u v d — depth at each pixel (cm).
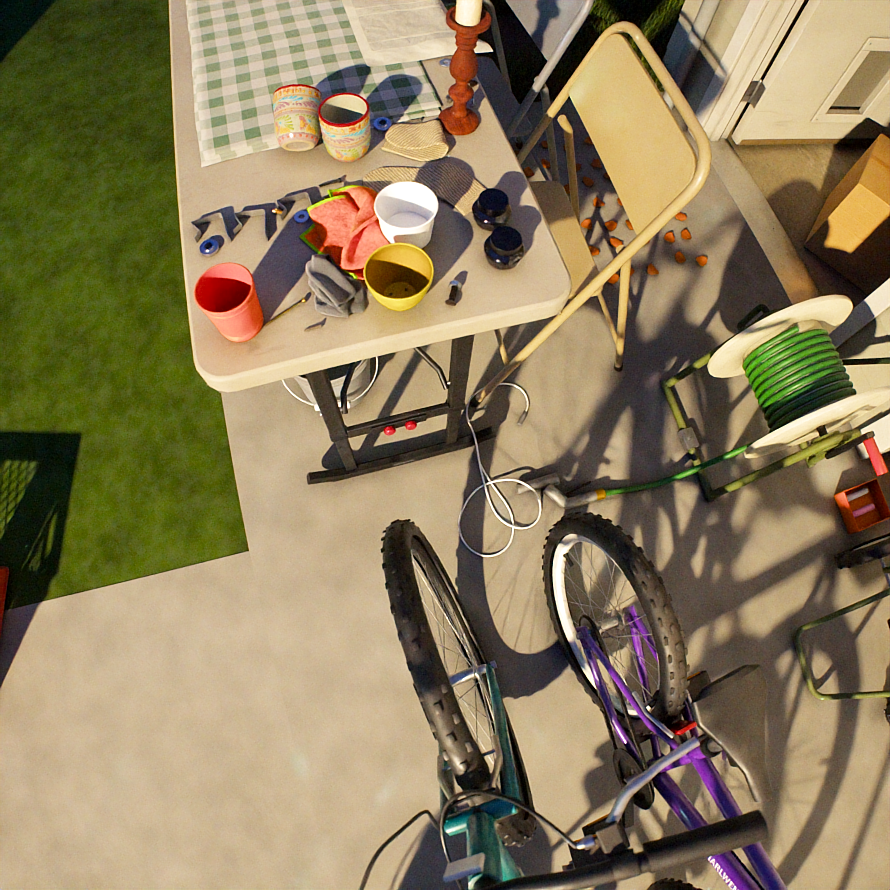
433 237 93.6
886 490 163.9
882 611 151.7
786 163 204.7
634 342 173.6
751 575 153.5
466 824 71.3
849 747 139.2
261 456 156.8
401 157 98.9
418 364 167.5
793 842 130.9
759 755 83.5
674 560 153.9
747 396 170.4
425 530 153.1
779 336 129.4
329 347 86.6
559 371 169.2
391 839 57.0
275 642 142.3
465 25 80.3
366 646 143.3
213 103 101.3
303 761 133.7
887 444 153.9
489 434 154.9
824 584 153.6
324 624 144.4
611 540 110.0
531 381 167.7
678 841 48.7
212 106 101.0
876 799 134.7
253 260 90.8
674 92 90.1
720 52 173.9
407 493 155.9
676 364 172.2
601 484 159.4
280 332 87.0
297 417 160.7
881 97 184.0
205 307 80.4
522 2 120.8
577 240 132.7
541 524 155.2
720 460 151.3
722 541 156.1
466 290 90.8
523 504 156.6
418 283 88.9
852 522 155.9
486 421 163.2
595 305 176.8
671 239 186.1
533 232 95.1
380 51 107.7
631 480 160.2
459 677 110.7
